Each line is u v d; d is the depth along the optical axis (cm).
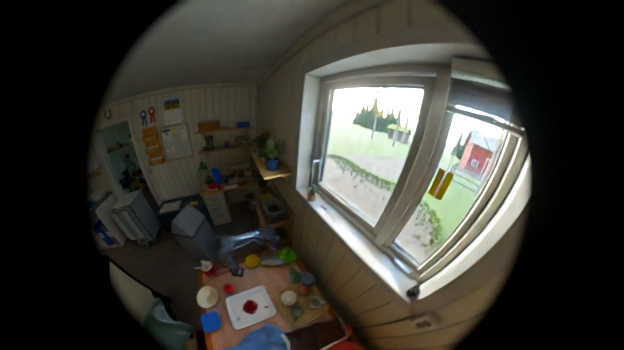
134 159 199.5
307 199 89.3
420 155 34.6
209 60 66.4
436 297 20.7
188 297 80.1
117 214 62.3
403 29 16.7
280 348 33.1
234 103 165.5
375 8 18.9
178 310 61.7
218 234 176.5
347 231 65.4
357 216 68.8
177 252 124.1
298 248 131.1
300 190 99.0
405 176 42.6
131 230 80.1
